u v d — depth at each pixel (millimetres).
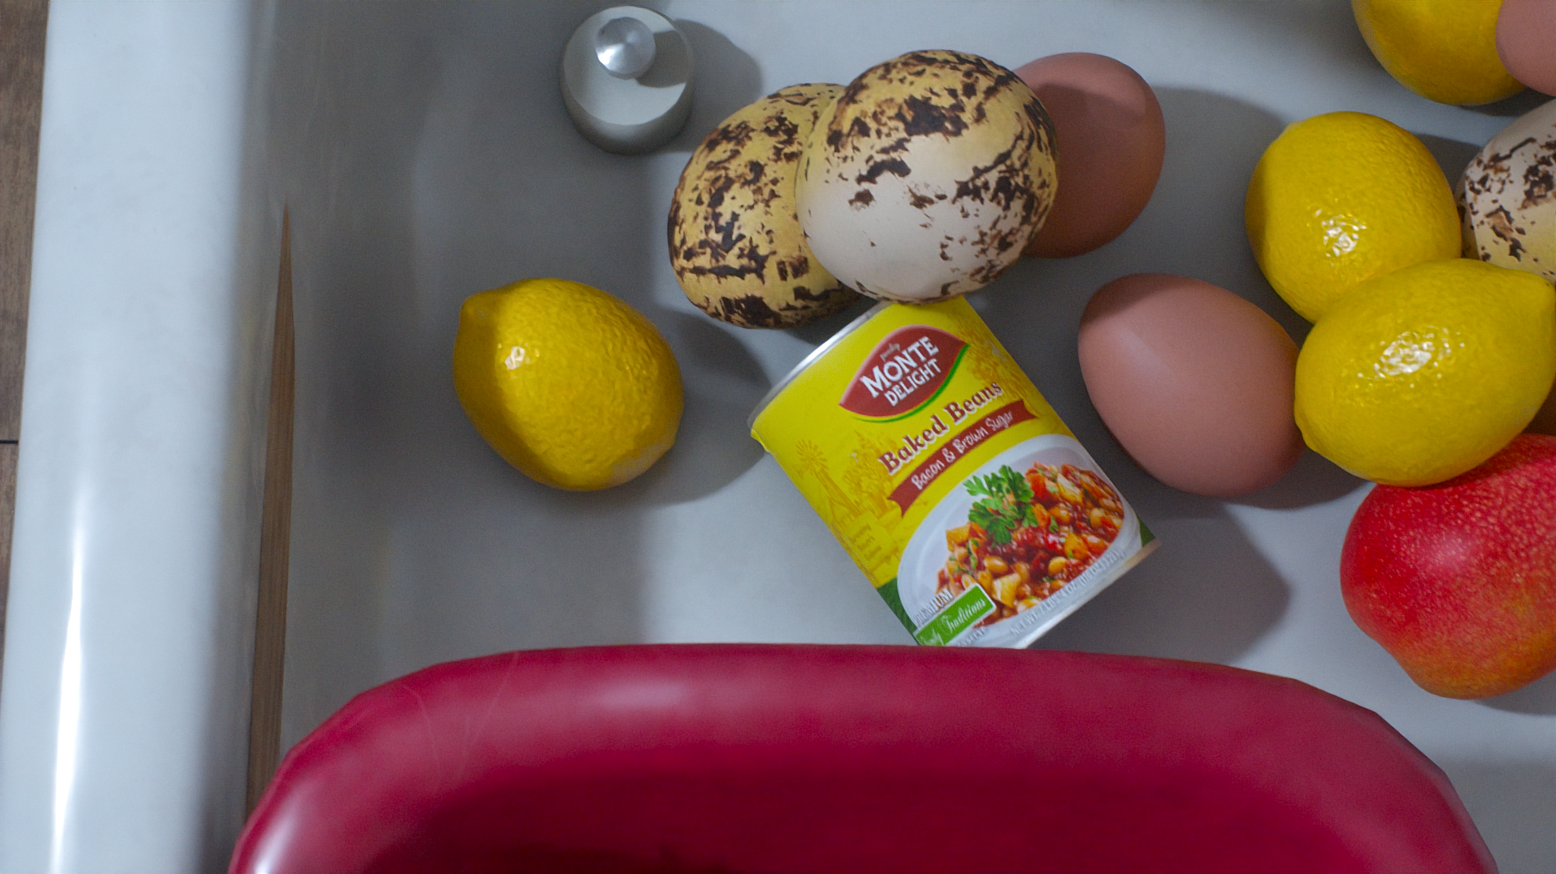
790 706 598
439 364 794
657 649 607
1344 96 819
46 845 616
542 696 606
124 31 653
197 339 639
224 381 641
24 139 1590
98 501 631
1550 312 703
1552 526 723
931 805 635
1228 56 820
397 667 773
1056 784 609
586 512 791
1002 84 678
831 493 739
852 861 713
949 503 720
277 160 679
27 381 647
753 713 598
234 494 641
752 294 747
